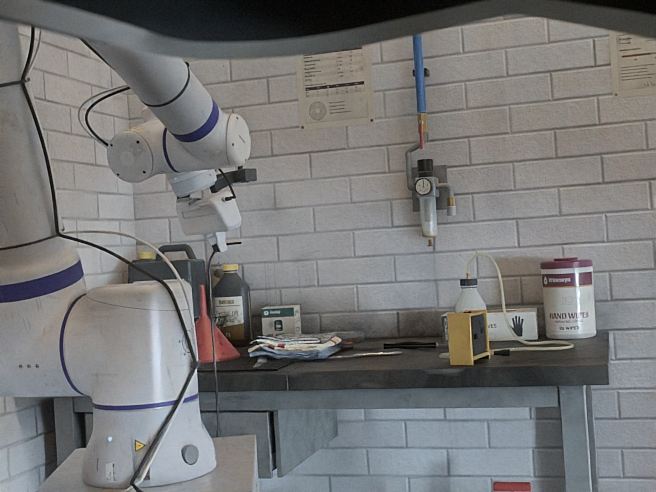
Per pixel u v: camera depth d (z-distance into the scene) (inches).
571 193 93.76
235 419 80.62
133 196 108.15
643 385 91.76
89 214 98.86
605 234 92.80
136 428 51.88
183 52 17.69
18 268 53.35
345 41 19.05
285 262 102.68
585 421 71.92
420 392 75.88
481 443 96.40
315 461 101.67
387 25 18.60
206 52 18.02
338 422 100.90
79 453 61.57
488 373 72.31
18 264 53.42
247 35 18.04
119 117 106.36
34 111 52.72
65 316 54.01
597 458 93.03
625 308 92.25
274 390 77.50
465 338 74.10
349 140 100.54
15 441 84.32
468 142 96.79
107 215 102.39
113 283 102.67
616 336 92.50
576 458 72.10
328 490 101.23
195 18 17.27
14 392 56.13
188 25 17.09
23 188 52.88
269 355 83.99
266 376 77.69
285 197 102.68
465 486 96.88
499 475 95.86
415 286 98.43
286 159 102.65
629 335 92.14
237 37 17.91
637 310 91.92
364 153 100.05
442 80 97.59
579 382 70.32
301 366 80.15
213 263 105.20
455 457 97.19
